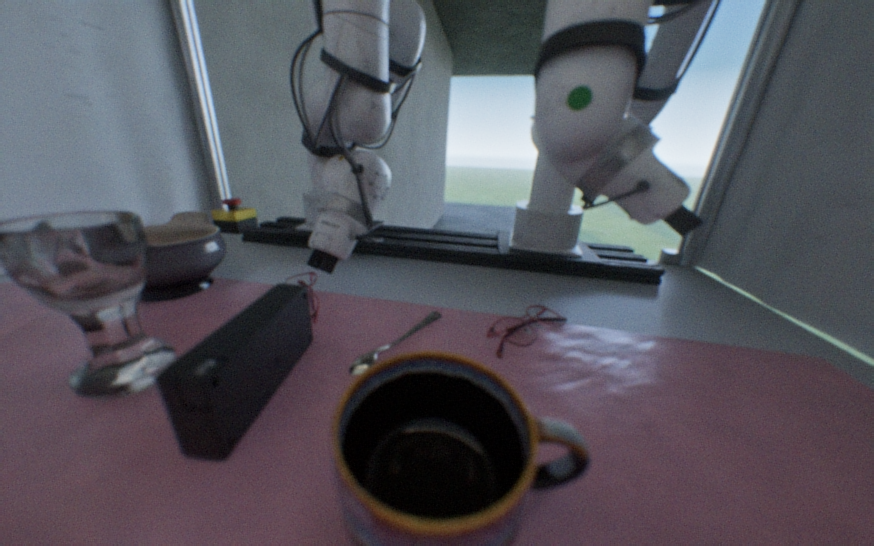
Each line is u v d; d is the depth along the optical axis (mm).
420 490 174
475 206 6335
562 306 432
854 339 356
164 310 380
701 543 167
